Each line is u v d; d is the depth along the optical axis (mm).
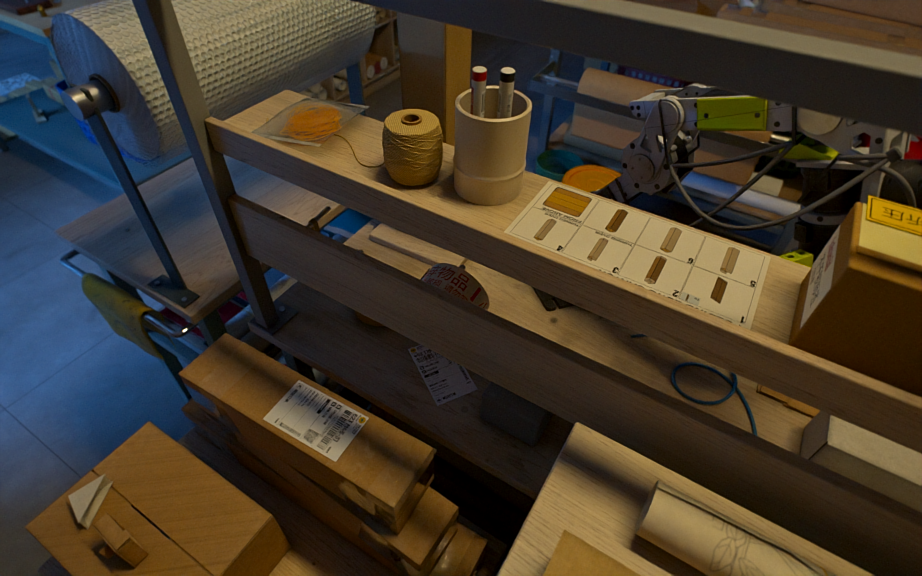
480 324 611
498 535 1175
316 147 694
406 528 721
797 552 466
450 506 743
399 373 900
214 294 985
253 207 748
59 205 2459
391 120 602
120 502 791
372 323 963
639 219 593
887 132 515
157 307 2011
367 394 873
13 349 1858
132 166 2304
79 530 762
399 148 590
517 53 3845
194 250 1072
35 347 1866
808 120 561
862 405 413
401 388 878
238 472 968
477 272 1082
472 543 797
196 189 1224
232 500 796
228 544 751
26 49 3761
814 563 460
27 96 2524
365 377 893
